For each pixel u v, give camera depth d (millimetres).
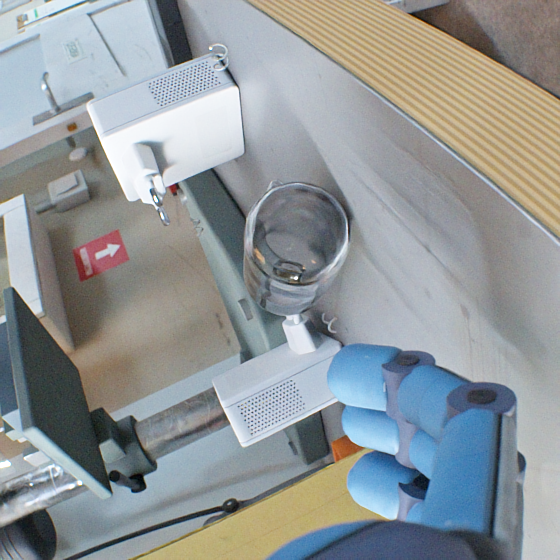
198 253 980
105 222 1082
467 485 72
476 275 136
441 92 140
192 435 571
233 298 474
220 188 444
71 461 413
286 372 295
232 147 311
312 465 669
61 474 543
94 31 1491
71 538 644
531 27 1100
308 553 56
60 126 1109
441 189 134
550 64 1104
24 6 2320
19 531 561
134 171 268
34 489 536
